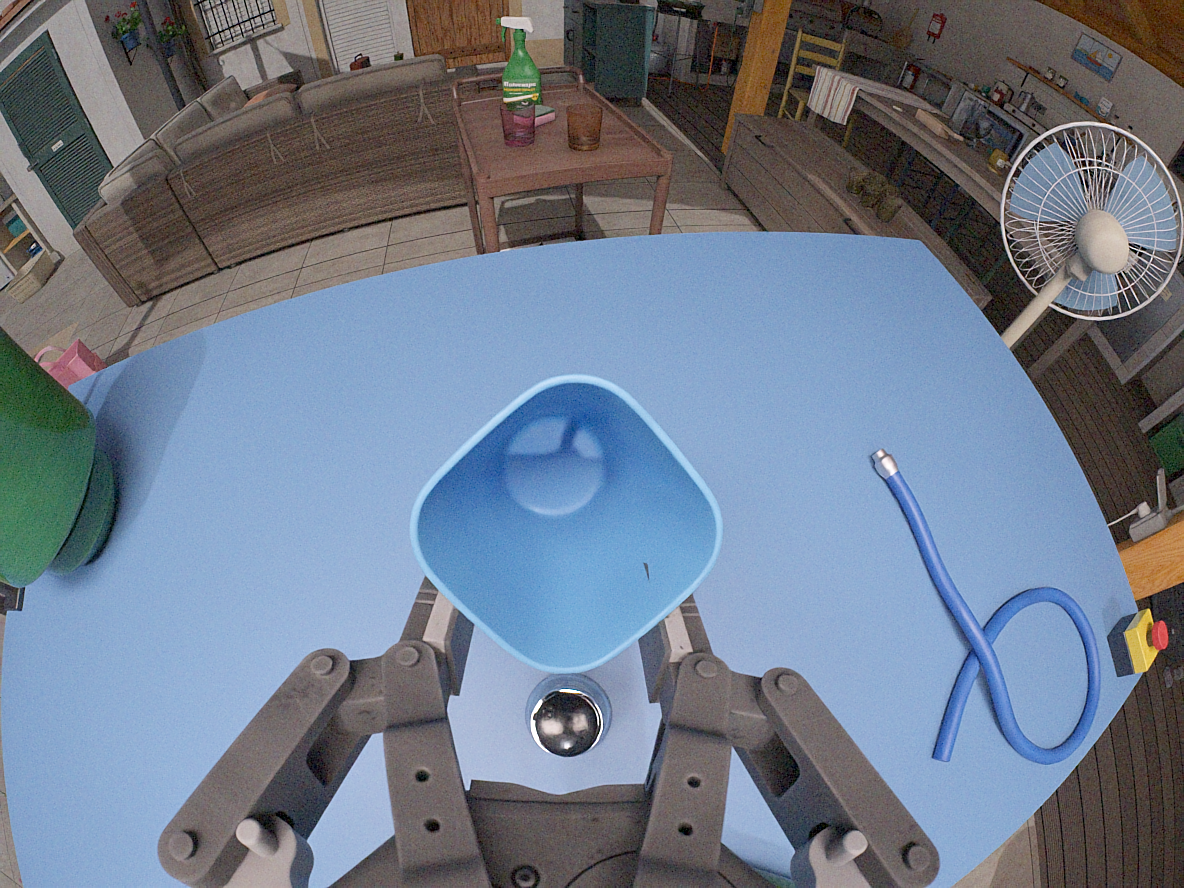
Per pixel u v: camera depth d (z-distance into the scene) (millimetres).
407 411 442
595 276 557
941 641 334
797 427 451
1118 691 269
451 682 96
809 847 54
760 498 409
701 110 2840
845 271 606
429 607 104
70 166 1556
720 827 51
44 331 1599
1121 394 1648
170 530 354
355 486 397
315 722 64
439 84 1363
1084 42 1137
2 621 711
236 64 2345
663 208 908
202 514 368
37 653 239
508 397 455
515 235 1800
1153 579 476
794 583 367
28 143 1109
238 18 1987
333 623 331
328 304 525
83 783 184
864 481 421
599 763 290
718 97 3093
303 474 400
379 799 260
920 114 1312
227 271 1728
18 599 255
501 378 467
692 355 494
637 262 576
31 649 238
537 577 143
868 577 369
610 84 2559
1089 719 250
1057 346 1398
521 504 192
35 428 208
